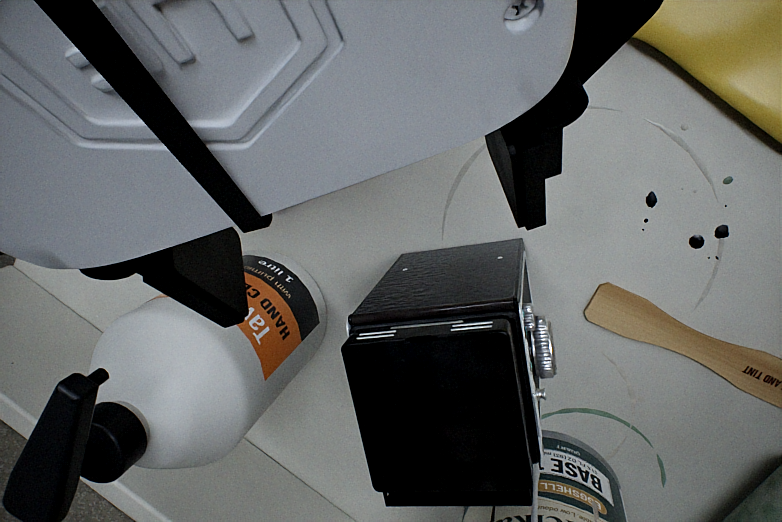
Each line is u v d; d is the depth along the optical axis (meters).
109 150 0.075
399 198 0.373
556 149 0.135
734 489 0.373
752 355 0.343
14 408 0.368
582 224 0.350
